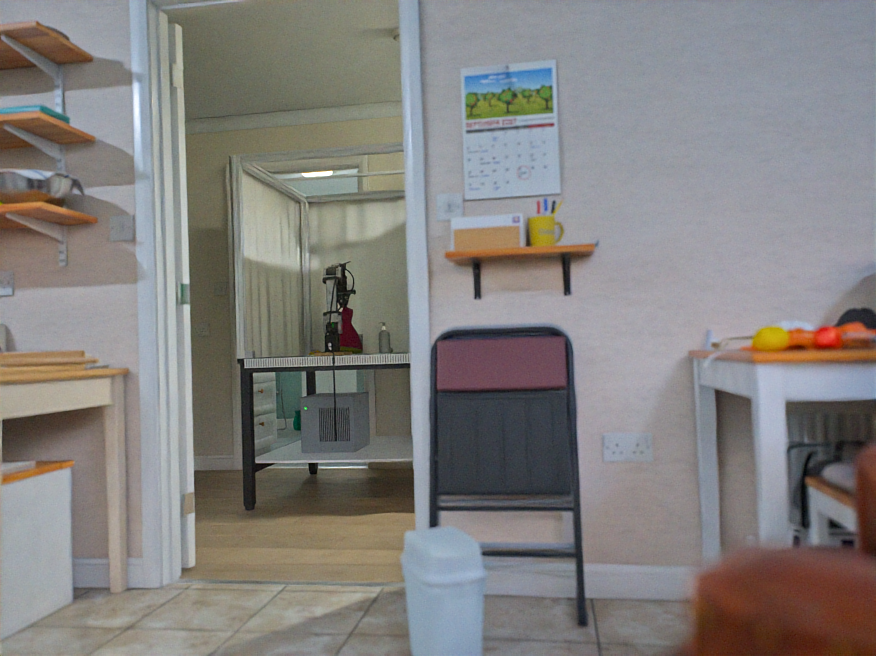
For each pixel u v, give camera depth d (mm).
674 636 1894
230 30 3577
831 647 446
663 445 2184
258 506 3658
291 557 2729
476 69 2298
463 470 2131
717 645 488
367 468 4706
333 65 4047
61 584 2282
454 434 2160
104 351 2499
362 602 2218
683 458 2174
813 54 2139
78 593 2411
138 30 2486
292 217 4511
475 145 2291
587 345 2228
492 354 2192
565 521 2228
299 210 4639
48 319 2537
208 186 4932
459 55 2315
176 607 2238
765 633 467
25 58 2475
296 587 2381
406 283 4554
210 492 4079
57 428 2522
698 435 2112
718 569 509
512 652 1824
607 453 2202
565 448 2096
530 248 2114
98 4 2530
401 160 4711
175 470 2523
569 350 2165
